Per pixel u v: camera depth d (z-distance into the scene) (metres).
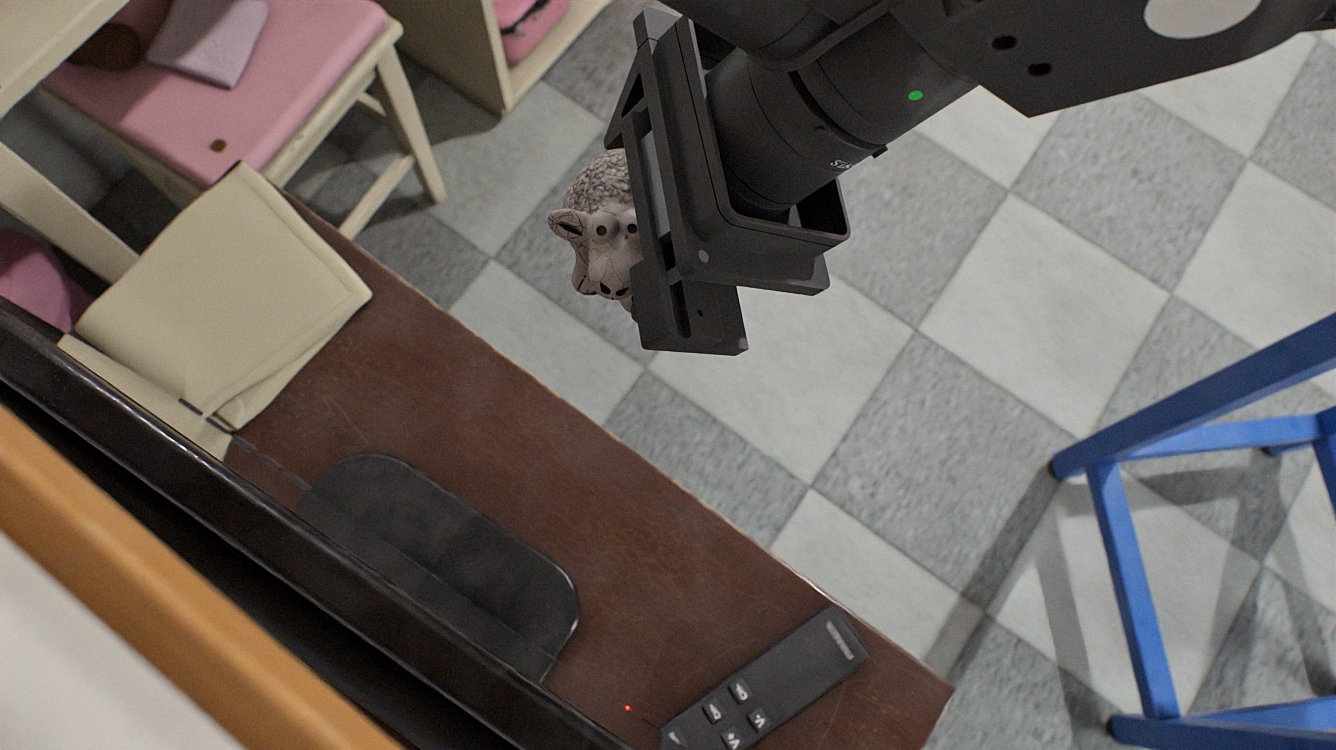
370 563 0.376
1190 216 1.510
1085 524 1.352
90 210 1.472
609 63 1.574
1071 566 1.333
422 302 0.732
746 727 0.624
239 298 0.721
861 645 0.642
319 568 0.352
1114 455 1.201
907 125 0.293
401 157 1.327
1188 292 1.468
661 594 0.668
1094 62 0.231
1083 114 1.564
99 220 1.467
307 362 0.715
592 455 0.698
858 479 1.366
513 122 1.536
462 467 0.693
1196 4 0.208
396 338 0.723
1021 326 1.444
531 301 1.440
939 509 1.354
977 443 1.386
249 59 1.041
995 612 1.311
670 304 0.325
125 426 0.368
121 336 0.702
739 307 0.357
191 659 0.120
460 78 1.503
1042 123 1.557
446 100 1.546
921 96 0.277
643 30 0.341
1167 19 0.213
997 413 1.401
